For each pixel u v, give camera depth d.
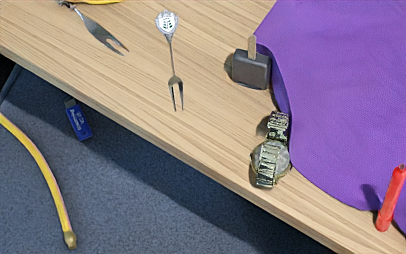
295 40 1.163
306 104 1.133
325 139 1.117
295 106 1.133
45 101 1.441
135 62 1.158
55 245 1.353
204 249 1.360
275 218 1.374
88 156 1.405
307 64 1.152
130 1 1.188
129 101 1.140
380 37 1.163
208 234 1.369
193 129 1.126
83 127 1.410
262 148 1.053
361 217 1.085
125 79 1.150
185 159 1.129
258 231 1.367
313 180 1.098
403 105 1.131
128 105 1.138
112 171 1.399
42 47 1.167
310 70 1.149
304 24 1.169
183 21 1.177
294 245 1.359
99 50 1.164
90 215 1.370
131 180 1.395
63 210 1.362
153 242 1.361
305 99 1.136
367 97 1.135
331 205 1.090
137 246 1.358
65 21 1.179
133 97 1.142
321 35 1.165
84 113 1.427
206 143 1.120
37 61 1.161
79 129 1.409
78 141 1.412
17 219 1.373
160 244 1.361
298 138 1.118
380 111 1.128
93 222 1.365
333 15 1.174
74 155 1.405
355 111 1.129
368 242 1.074
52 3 1.188
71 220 1.367
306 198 1.094
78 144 1.411
